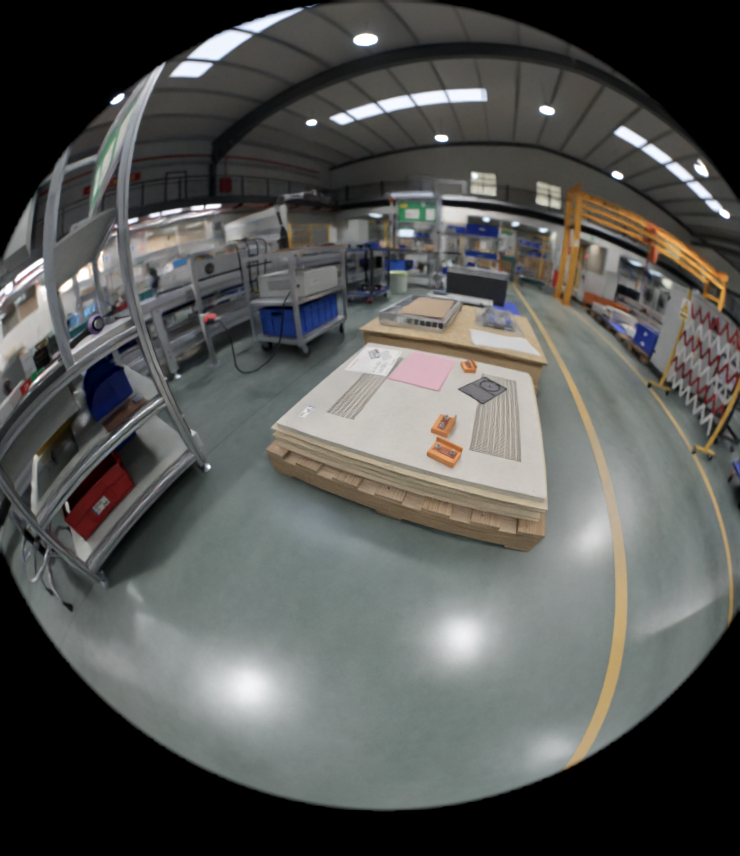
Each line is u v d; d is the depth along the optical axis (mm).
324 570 669
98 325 452
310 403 967
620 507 744
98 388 537
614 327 3084
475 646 450
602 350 2364
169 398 736
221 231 7138
